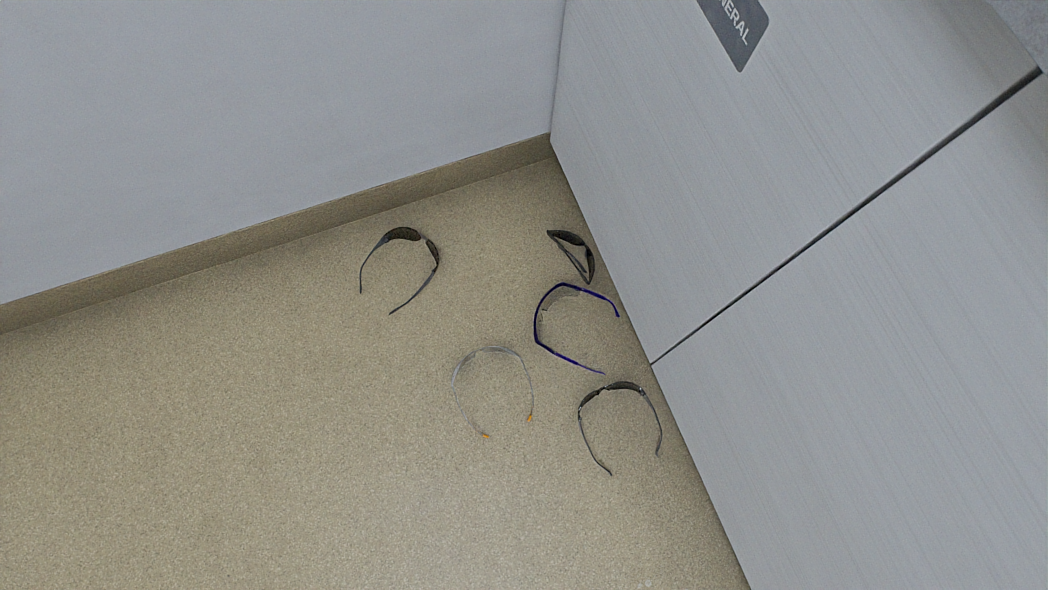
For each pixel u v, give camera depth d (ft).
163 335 3.538
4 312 3.304
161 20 2.022
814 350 1.634
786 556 2.318
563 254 3.770
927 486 1.376
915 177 1.110
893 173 1.157
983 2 0.883
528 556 3.204
